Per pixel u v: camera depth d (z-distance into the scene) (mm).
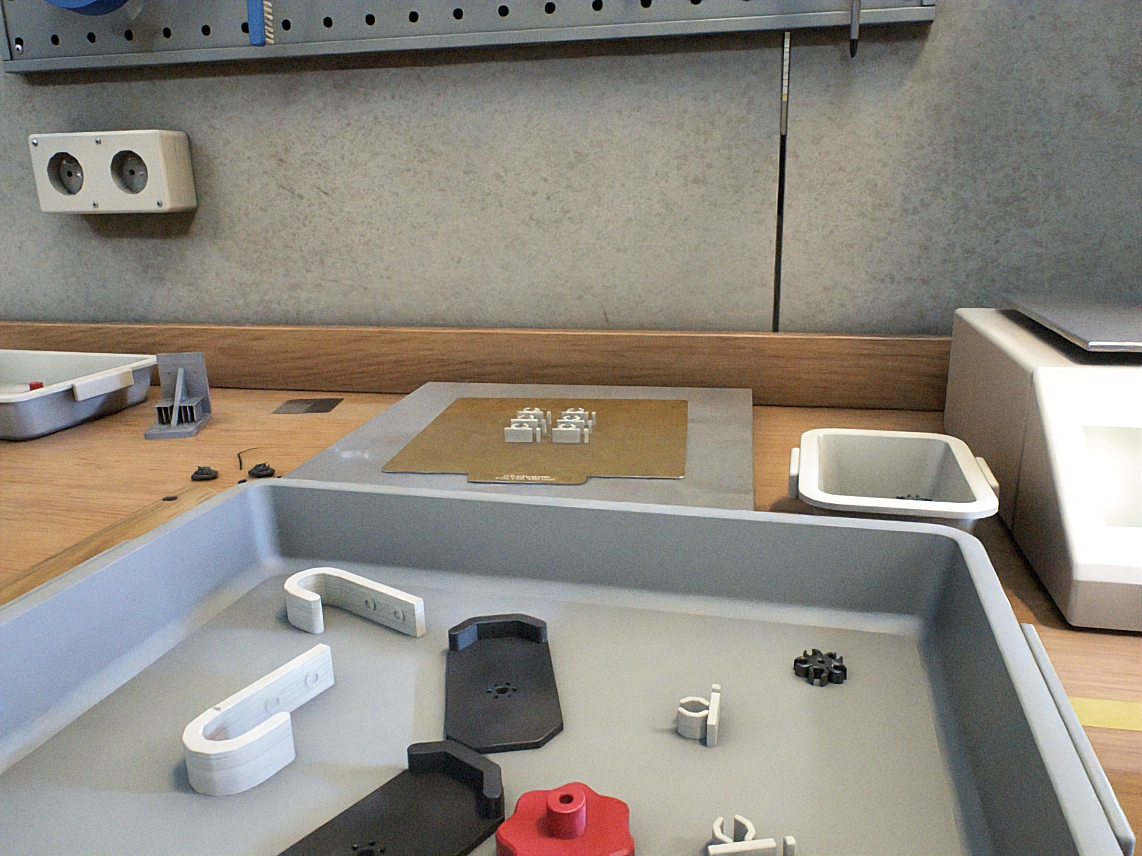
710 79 689
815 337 708
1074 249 668
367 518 421
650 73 697
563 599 394
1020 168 660
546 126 726
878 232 694
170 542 376
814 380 717
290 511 431
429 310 793
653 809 263
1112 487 380
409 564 418
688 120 701
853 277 707
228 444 657
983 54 644
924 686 322
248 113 777
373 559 423
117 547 361
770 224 710
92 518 516
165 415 698
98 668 333
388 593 369
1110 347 423
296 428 696
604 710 312
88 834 258
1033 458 419
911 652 345
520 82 720
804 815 259
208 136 792
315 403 772
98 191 784
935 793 267
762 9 653
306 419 722
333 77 752
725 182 708
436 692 325
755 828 254
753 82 683
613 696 320
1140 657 346
